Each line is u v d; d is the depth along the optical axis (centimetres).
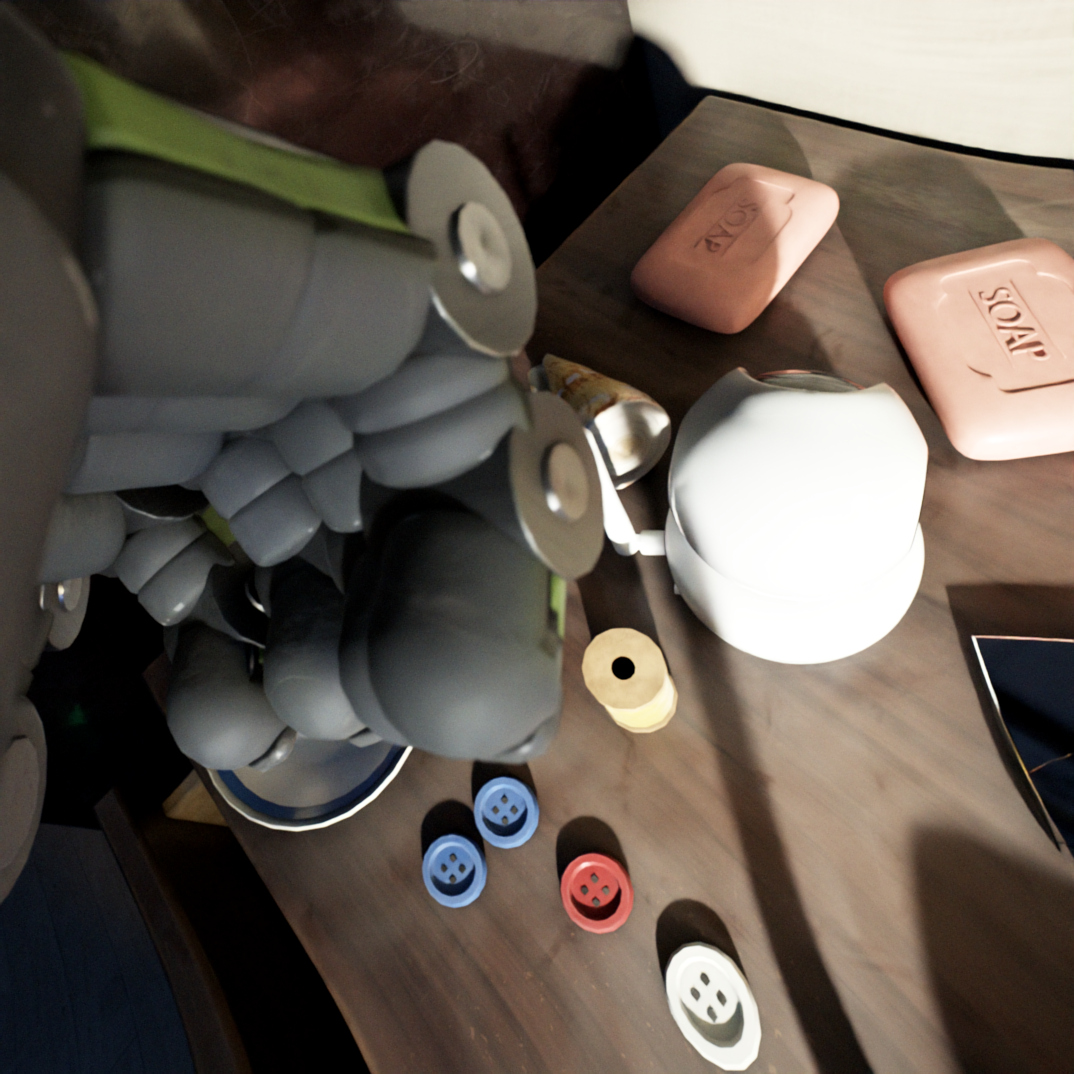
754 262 32.5
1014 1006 20.2
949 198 33.5
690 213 35.4
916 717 23.4
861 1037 20.5
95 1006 106.5
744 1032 20.8
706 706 26.0
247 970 30.8
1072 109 31.6
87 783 44.8
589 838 25.1
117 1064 101.8
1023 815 21.5
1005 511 25.7
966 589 24.8
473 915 25.1
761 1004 21.3
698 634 27.4
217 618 8.6
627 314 36.8
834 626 22.8
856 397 19.1
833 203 33.3
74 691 40.4
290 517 7.9
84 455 6.8
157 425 5.5
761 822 23.5
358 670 5.9
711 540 20.7
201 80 29.2
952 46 32.5
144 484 7.7
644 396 29.5
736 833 23.6
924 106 35.3
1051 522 25.0
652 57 46.0
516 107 40.9
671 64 45.3
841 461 18.5
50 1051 106.2
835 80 37.8
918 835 21.9
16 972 113.8
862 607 22.7
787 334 32.9
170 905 30.9
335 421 6.3
